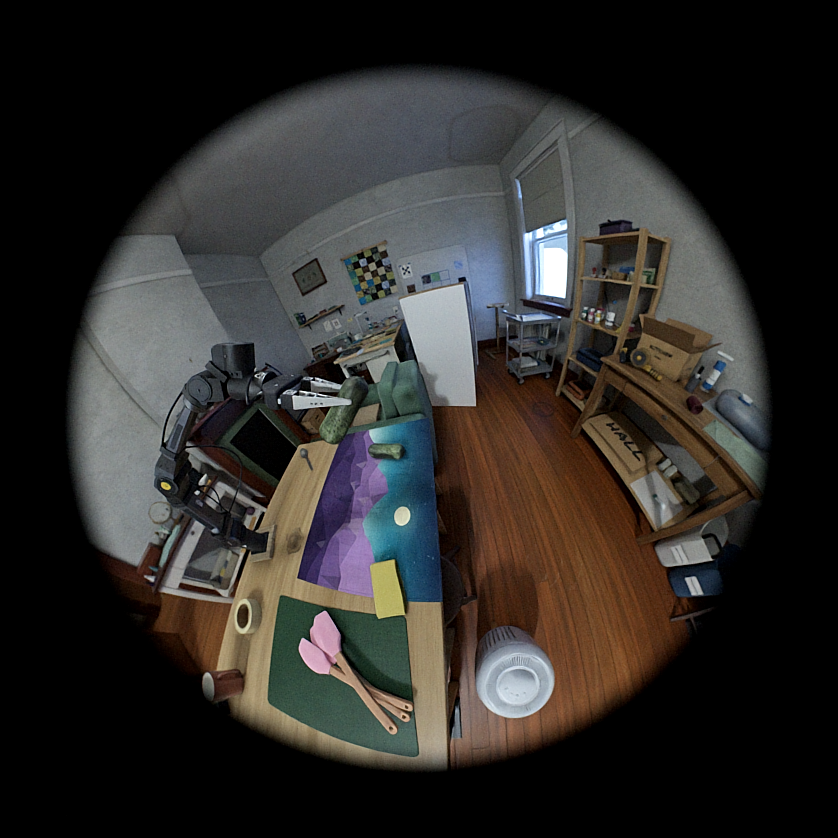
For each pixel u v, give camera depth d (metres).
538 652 0.220
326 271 1.851
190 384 0.147
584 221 0.580
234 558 0.741
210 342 0.884
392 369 1.023
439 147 0.627
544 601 0.476
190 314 0.657
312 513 0.467
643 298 0.486
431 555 0.317
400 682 0.118
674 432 0.311
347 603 0.255
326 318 2.350
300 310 2.194
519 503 0.922
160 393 0.492
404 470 0.520
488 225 1.466
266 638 0.163
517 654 0.235
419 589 0.264
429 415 1.237
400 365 1.138
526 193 0.872
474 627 0.488
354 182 0.945
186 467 0.196
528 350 1.483
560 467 0.984
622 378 0.573
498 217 1.369
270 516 0.481
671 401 0.316
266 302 1.755
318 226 1.385
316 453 0.701
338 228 1.455
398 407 0.945
